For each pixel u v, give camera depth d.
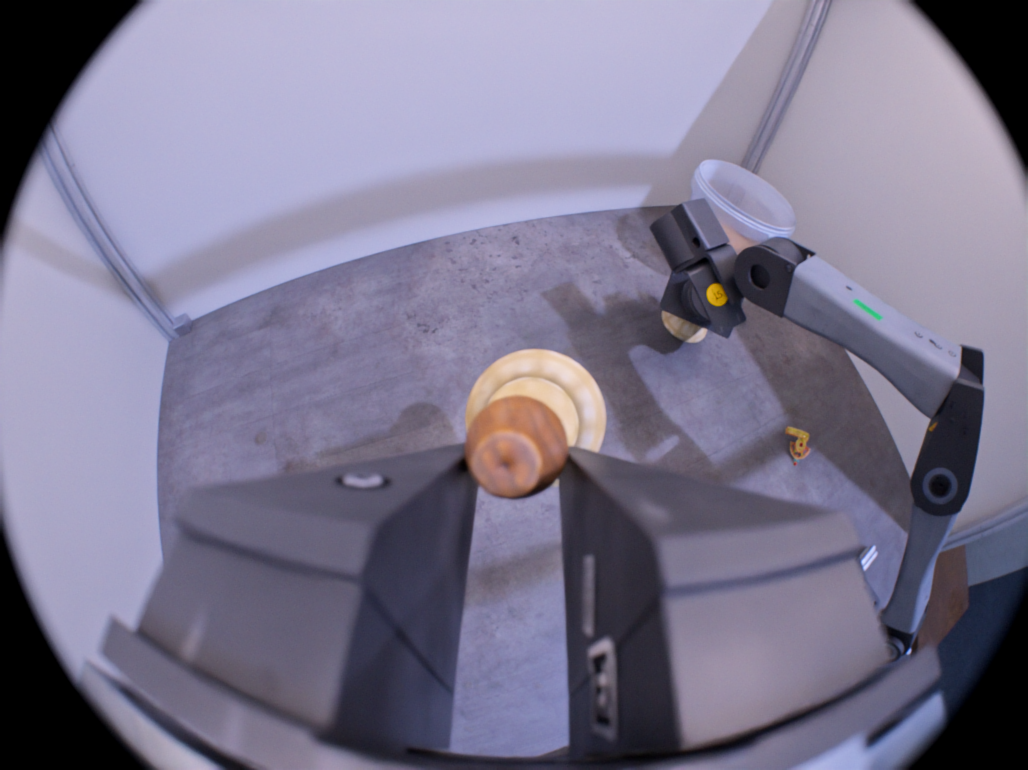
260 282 0.534
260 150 0.354
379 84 0.357
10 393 0.103
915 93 0.236
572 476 0.088
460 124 0.457
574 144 0.552
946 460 0.157
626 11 0.343
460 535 0.081
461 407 0.485
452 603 0.069
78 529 0.177
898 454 0.510
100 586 0.178
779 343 0.597
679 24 0.368
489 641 0.354
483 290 0.581
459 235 0.639
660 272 0.642
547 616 0.373
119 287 0.336
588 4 0.327
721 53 0.423
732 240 0.541
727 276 0.341
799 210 0.622
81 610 0.129
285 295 0.549
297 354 0.499
